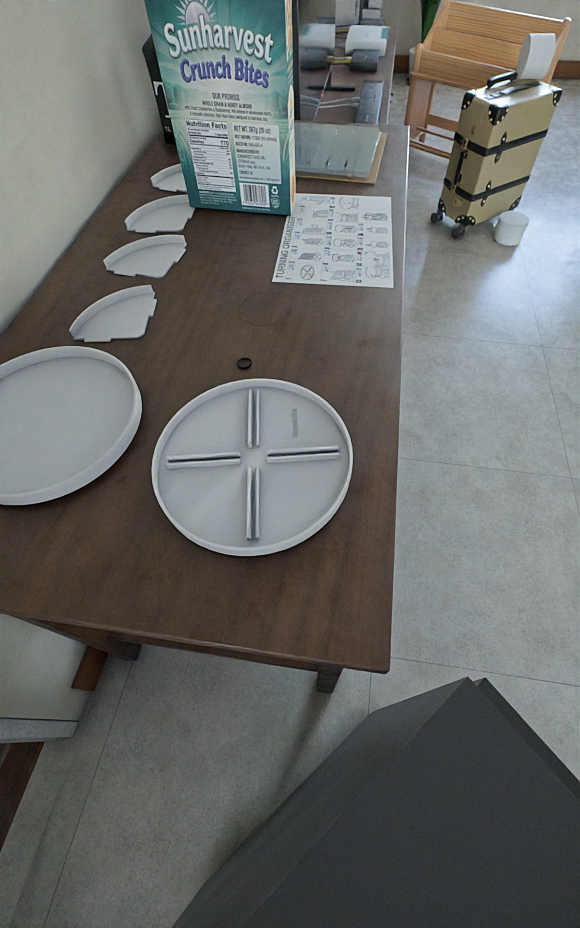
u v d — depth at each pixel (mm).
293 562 443
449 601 1141
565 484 1333
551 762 368
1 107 618
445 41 2154
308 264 724
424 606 1135
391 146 970
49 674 871
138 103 955
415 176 2425
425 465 1374
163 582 432
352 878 304
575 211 2207
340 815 324
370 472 501
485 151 1749
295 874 305
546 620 1113
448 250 2026
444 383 1565
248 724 992
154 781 936
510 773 336
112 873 858
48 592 427
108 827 896
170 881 851
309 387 573
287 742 973
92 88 803
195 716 1002
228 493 473
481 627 1105
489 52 2072
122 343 623
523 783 332
